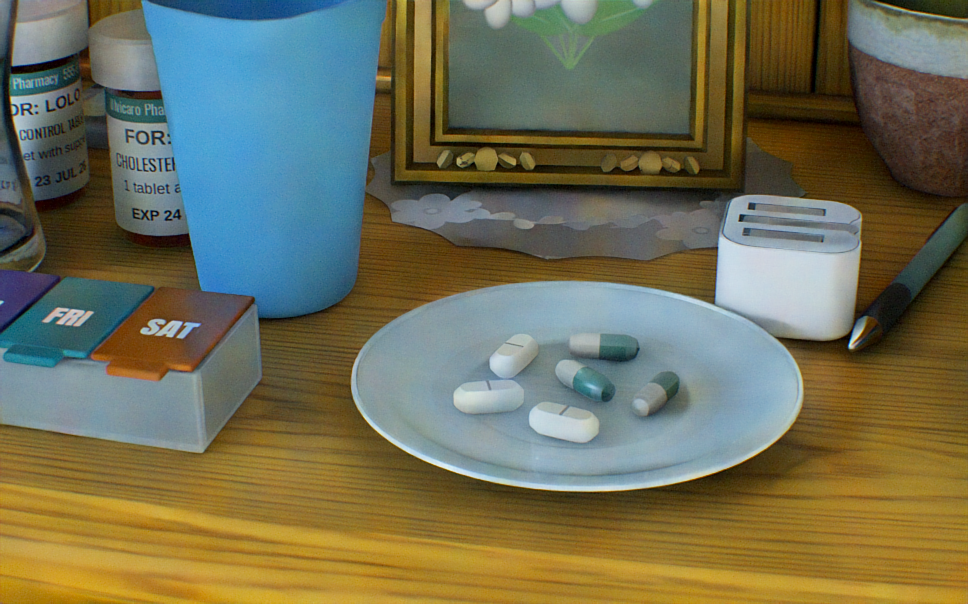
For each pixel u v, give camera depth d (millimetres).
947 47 557
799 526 391
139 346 423
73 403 428
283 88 457
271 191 472
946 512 395
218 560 390
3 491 407
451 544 386
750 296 483
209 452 425
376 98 711
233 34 447
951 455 421
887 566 373
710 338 471
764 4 705
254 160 467
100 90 690
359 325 497
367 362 451
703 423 427
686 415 433
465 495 406
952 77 561
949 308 508
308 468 418
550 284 498
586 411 421
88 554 395
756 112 684
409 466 419
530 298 492
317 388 459
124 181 546
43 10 559
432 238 562
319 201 482
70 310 444
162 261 544
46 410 439
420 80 586
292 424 440
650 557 379
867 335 475
